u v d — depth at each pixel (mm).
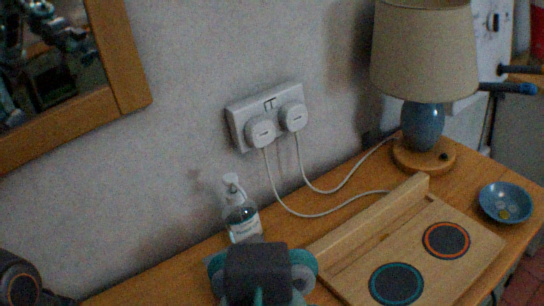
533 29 1072
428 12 571
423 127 749
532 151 1201
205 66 612
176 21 551
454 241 599
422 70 621
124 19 481
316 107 785
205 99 638
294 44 690
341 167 861
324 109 800
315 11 683
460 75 618
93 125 520
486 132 1361
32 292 306
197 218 734
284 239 709
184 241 740
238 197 633
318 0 676
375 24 677
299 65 716
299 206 778
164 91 590
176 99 608
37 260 568
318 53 729
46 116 473
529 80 1109
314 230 716
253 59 656
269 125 659
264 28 641
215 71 626
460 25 579
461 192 723
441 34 583
